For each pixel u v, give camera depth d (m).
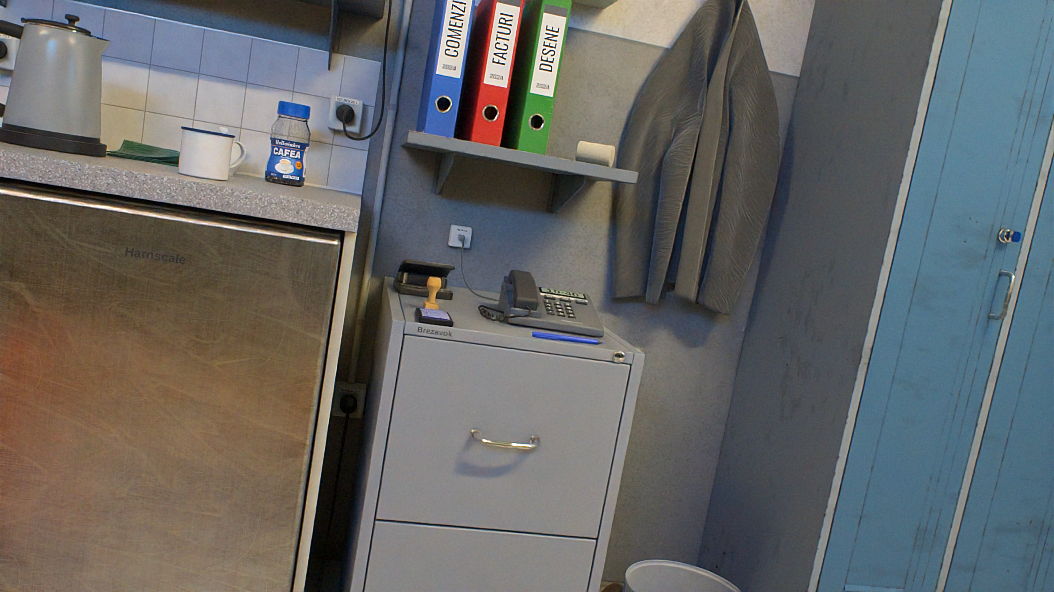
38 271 1.277
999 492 1.784
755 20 2.042
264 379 1.365
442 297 1.756
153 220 1.296
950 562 1.793
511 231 2.013
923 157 1.627
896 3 1.726
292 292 1.352
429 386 1.457
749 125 1.994
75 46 1.470
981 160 1.652
